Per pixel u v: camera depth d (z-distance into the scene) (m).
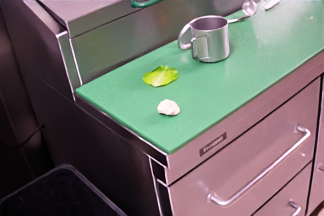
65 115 1.193
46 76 1.173
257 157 1.071
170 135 0.832
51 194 1.294
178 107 0.895
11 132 1.471
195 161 0.894
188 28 1.089
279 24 1.213
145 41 1.153
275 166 1.045
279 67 0.997
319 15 1.242
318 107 1.234
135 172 0.967
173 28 1.202
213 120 0.854
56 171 1.276
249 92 0.922
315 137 1.299
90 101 0.996
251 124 0.987
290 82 1.009
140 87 1.005
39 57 1.149
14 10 1.152
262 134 1.045
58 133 1.345
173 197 0.896
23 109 1.472
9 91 1.409
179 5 1.184
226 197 1.043
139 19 1.111
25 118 1.491
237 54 1.081
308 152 1.287
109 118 0.940
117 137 0.954
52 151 1.532
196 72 1.029
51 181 1.278
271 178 1.173
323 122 1.272
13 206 1.212
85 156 1.221
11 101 1.428
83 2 1.040
